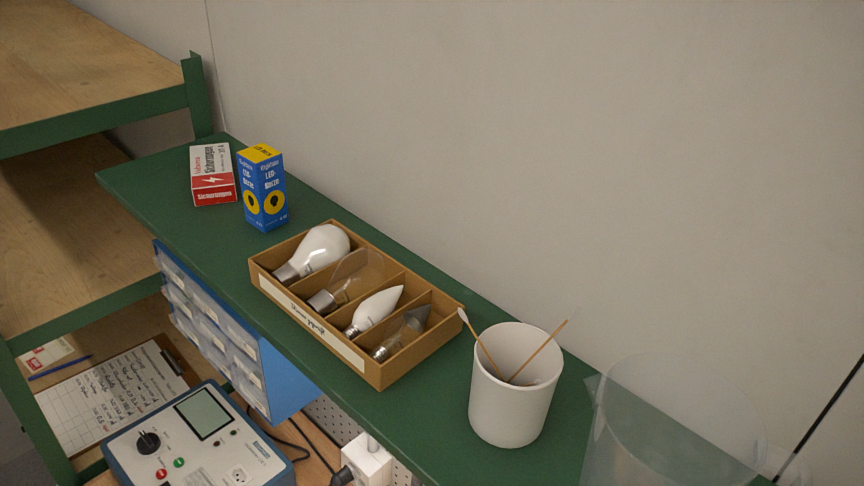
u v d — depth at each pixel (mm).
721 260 500
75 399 1280
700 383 566
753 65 422
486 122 620
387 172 772
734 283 501
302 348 620
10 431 2044
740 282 496
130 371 1355
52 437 1065
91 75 960
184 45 1028
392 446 535
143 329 1470
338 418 1098
